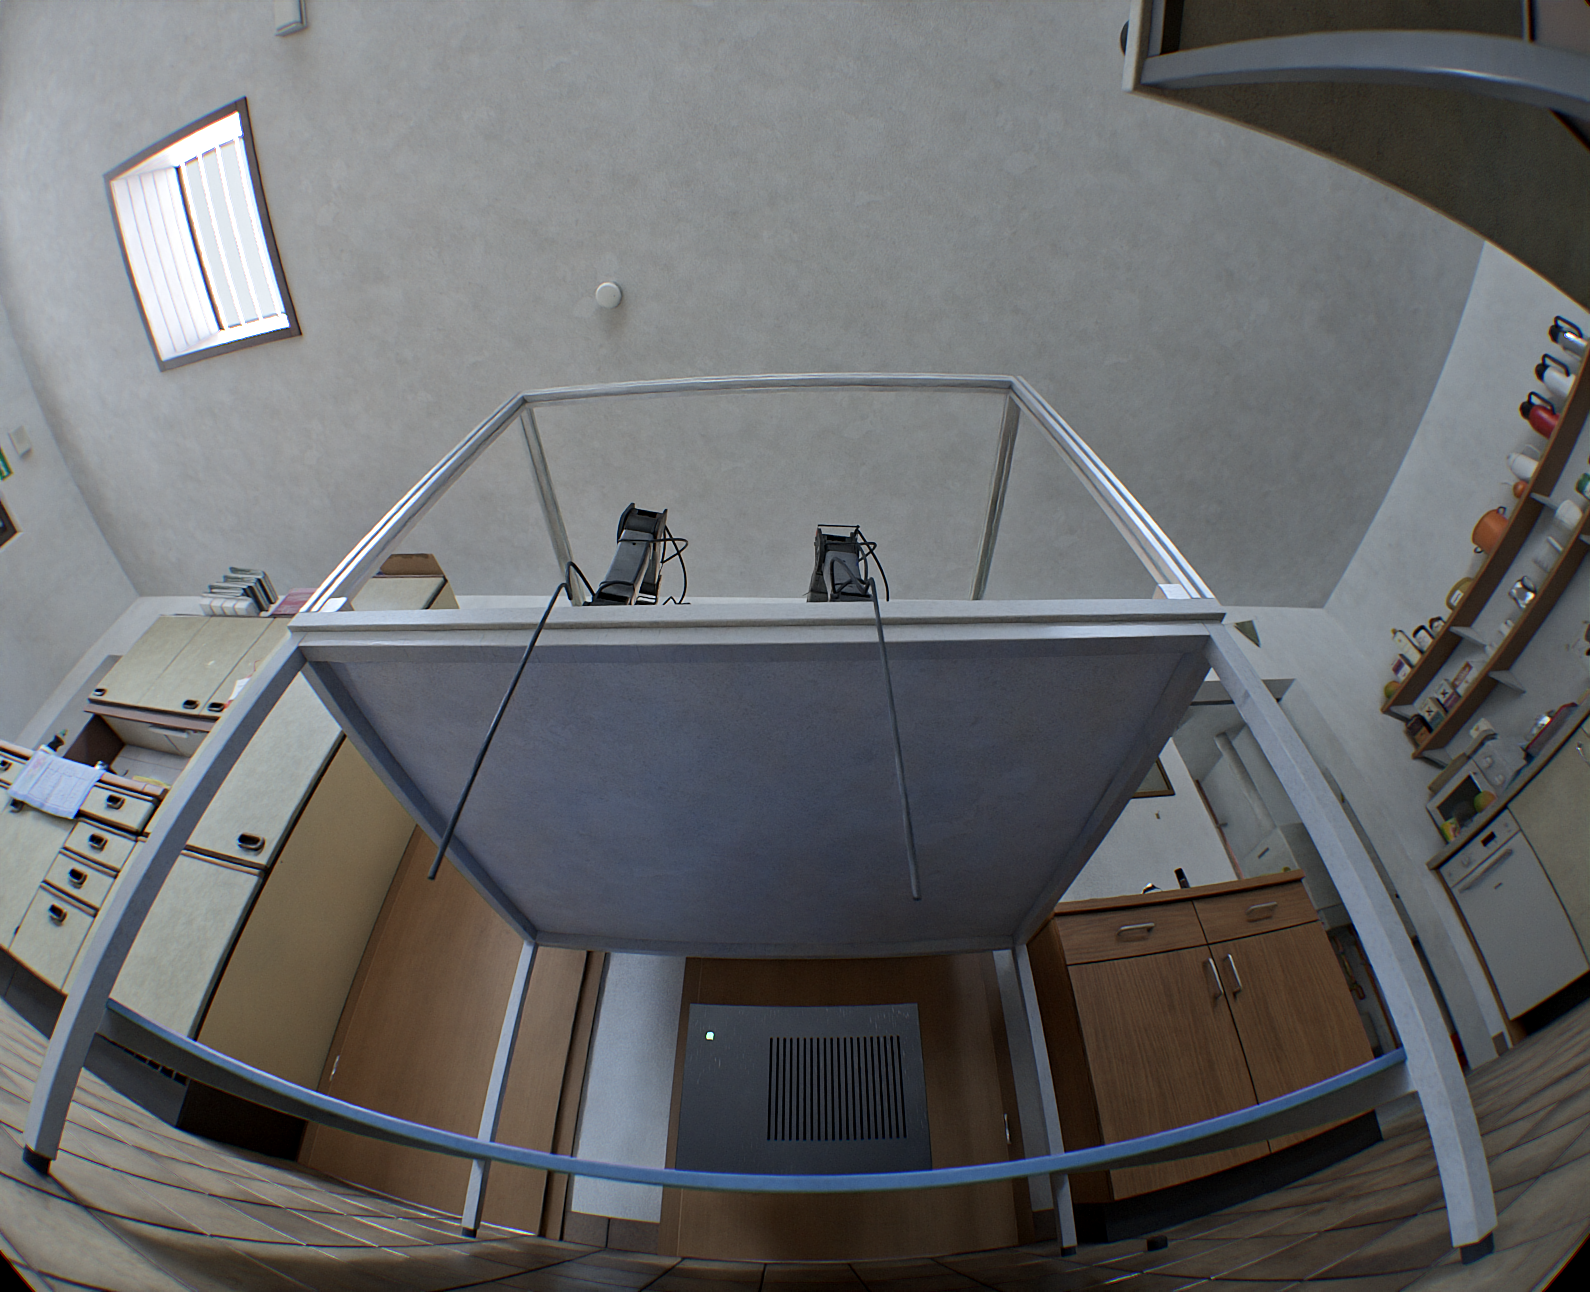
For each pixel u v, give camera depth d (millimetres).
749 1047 781
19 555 2082
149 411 2252
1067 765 922
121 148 1368
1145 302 2058
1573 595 1391
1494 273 1553
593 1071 1430
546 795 997
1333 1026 1089
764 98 1666
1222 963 1284
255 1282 256
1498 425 1732
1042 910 1243
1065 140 1699
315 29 1310
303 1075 1213
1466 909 1490
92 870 1117
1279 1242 467
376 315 2101
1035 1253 916
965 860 1131
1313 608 3062
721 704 827
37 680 2230
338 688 812
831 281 2087
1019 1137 1273
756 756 905
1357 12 278
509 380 2326
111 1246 149
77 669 2520
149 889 441
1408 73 146
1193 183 1732
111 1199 230
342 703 819
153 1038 388
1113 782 950
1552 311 1282
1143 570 2922
